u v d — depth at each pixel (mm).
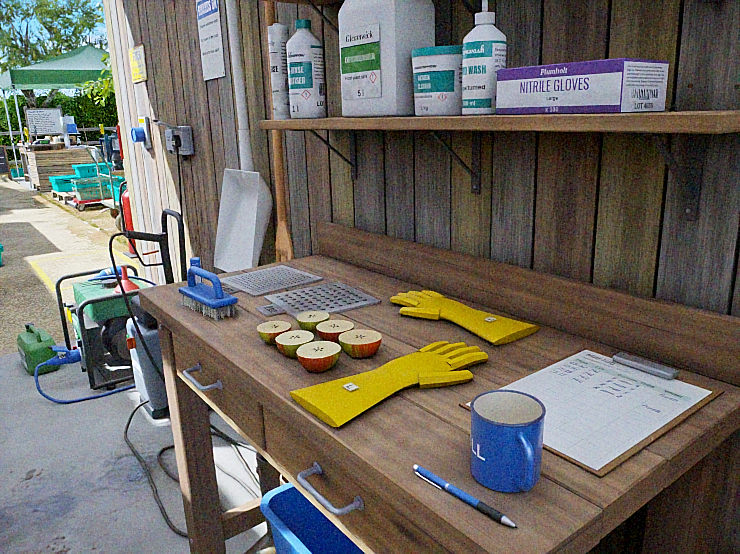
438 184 1356
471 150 1251
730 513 945
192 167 2596
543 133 1100
